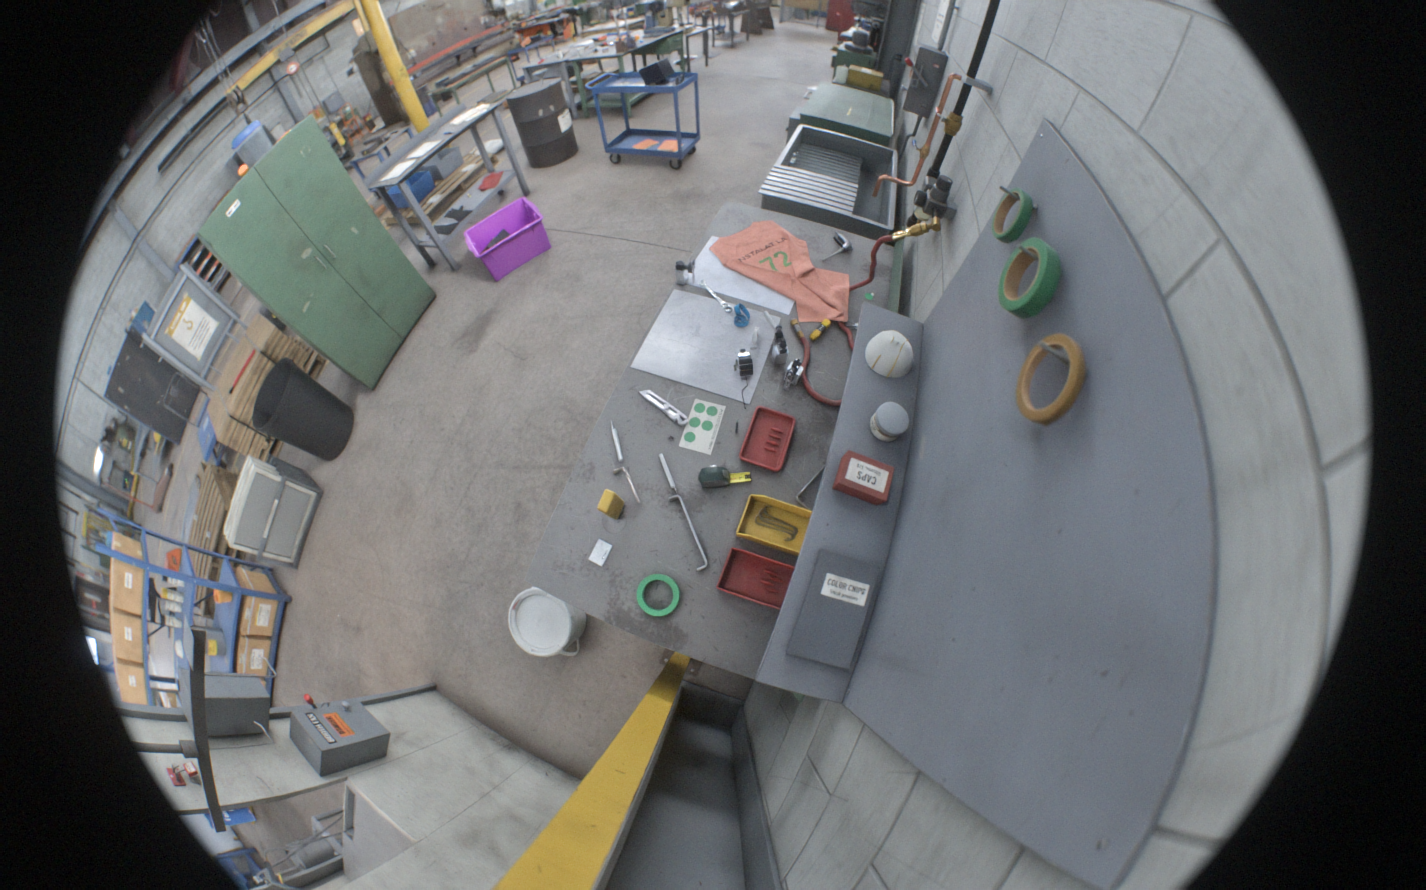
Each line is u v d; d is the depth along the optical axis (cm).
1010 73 43.9
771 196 146.9
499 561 173.9
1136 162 16.9
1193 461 12.0
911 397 79.9
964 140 76.7
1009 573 31.0
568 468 193.6
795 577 66.0
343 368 185.3
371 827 59.5
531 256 256.0
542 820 88.9
